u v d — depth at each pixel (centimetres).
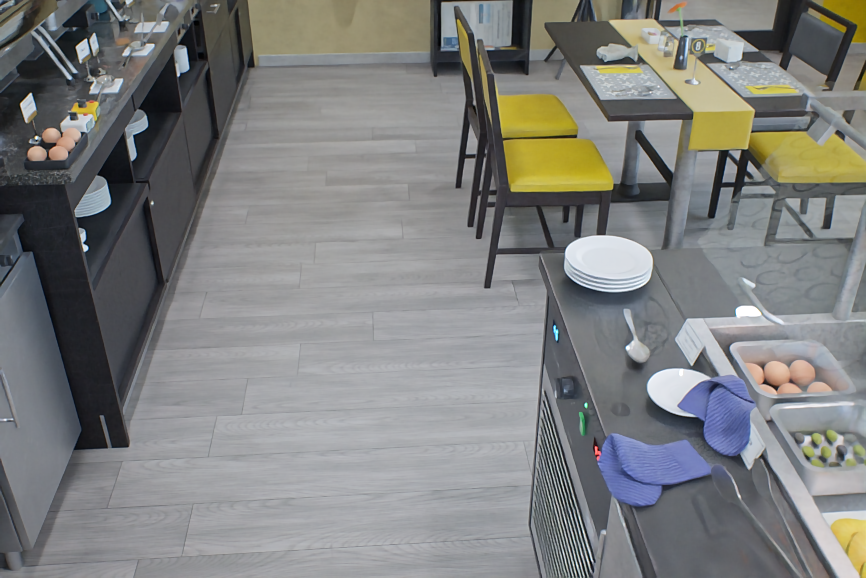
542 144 347.2
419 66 585.6
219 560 226.3
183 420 273.9
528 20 551.4
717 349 151.9
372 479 251.8
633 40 370.5
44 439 227.7
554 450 186.0
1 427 202.4
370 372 295.4
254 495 246.2
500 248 334.2
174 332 315.6
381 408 279.1
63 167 217.4
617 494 122.4
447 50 558.6
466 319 323.2
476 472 254.3
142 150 320.1
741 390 135.1
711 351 151.4
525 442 265.5
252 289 341.0
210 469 255.1
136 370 274.3
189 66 406.3
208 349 306.6
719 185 384.8
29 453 217.8
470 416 275.8
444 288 342.0
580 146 345.3
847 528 126.4
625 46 363.4
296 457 259.6
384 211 399.5
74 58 297.0
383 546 230.5
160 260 310.7
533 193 321.1
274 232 381.7
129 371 270.9
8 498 208.1
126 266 276.1
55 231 224.1
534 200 322.6
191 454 260.6
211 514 240.0
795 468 135.5
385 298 335.6
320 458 259.2
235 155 455.0
